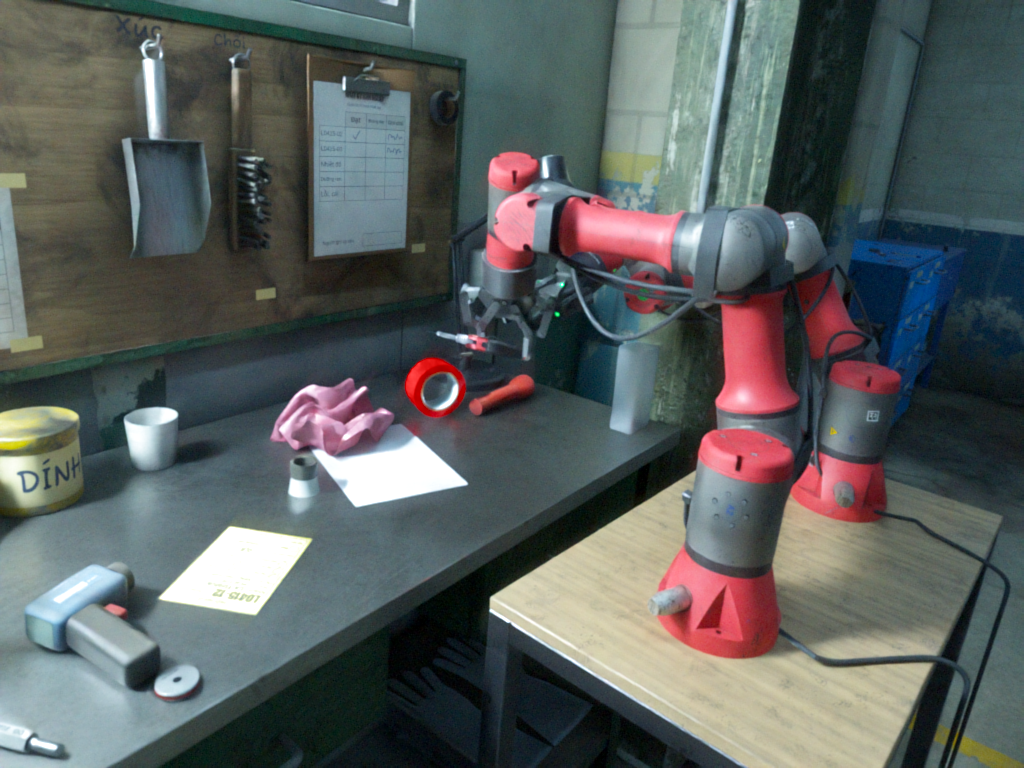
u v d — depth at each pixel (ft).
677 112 4.303
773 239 2.382
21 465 2.823
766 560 2.401
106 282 3.294
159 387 3.671
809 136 5.213
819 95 5.122
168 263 3.496
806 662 2.423
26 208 2.977
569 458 3.802
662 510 3.353
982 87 13.843
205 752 2.169
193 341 3.686
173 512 3.011
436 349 5.249
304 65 3.805
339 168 4.020
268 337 4.106
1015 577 8.323
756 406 2.627
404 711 4.673
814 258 3.325
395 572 2.724
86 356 3.298
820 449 3.469
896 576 2.966
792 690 2.291
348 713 2.650
